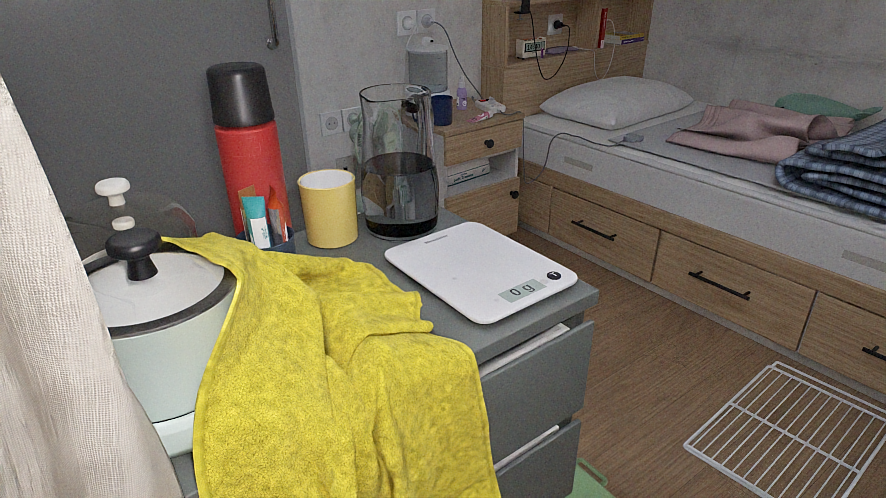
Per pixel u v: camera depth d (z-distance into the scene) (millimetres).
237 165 731
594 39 2663
